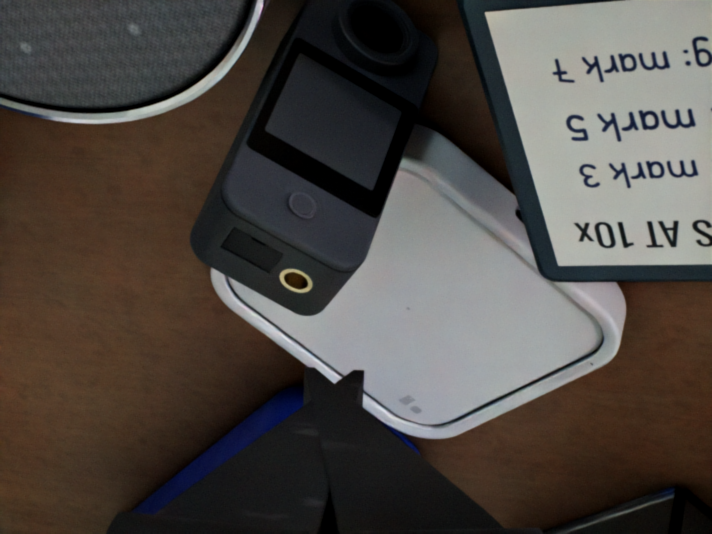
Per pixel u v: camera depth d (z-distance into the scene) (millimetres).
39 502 566
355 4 331
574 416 433
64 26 327
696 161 297
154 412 496
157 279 442
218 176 315
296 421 191
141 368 479
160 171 406
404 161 354
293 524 162
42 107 349
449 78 352
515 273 373
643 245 319
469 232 367
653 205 310
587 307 374
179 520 148
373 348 412
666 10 273
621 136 298
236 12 310
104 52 330
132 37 324
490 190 364
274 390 467
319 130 311
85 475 541
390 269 386
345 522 163
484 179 364
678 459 434
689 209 307
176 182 407
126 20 321
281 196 298
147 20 319
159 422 500
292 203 298
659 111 291
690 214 308
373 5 334
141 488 536
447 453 465
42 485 556
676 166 300
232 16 311
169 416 495
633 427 429
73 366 490
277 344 449
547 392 403
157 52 325
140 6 316
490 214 360
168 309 451
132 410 499
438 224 368
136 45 325
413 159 353
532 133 304
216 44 318
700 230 311
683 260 319
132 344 471
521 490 468
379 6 335
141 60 328
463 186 358
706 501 445
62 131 405
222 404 481
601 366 389
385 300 396
